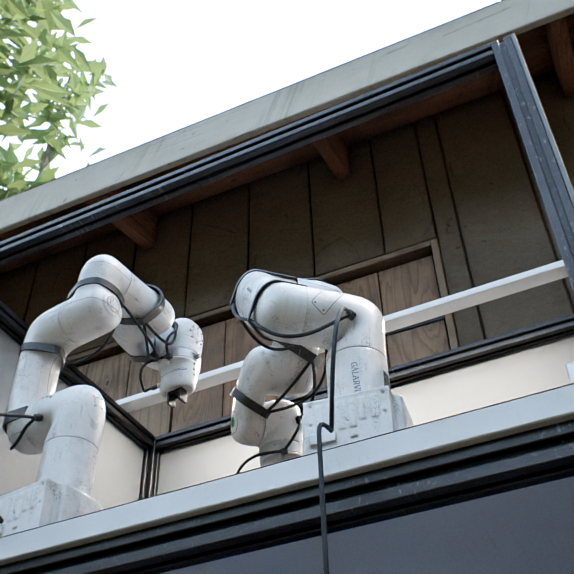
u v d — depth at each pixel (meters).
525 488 0.935
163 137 2.417
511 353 1.747
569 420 0.832
